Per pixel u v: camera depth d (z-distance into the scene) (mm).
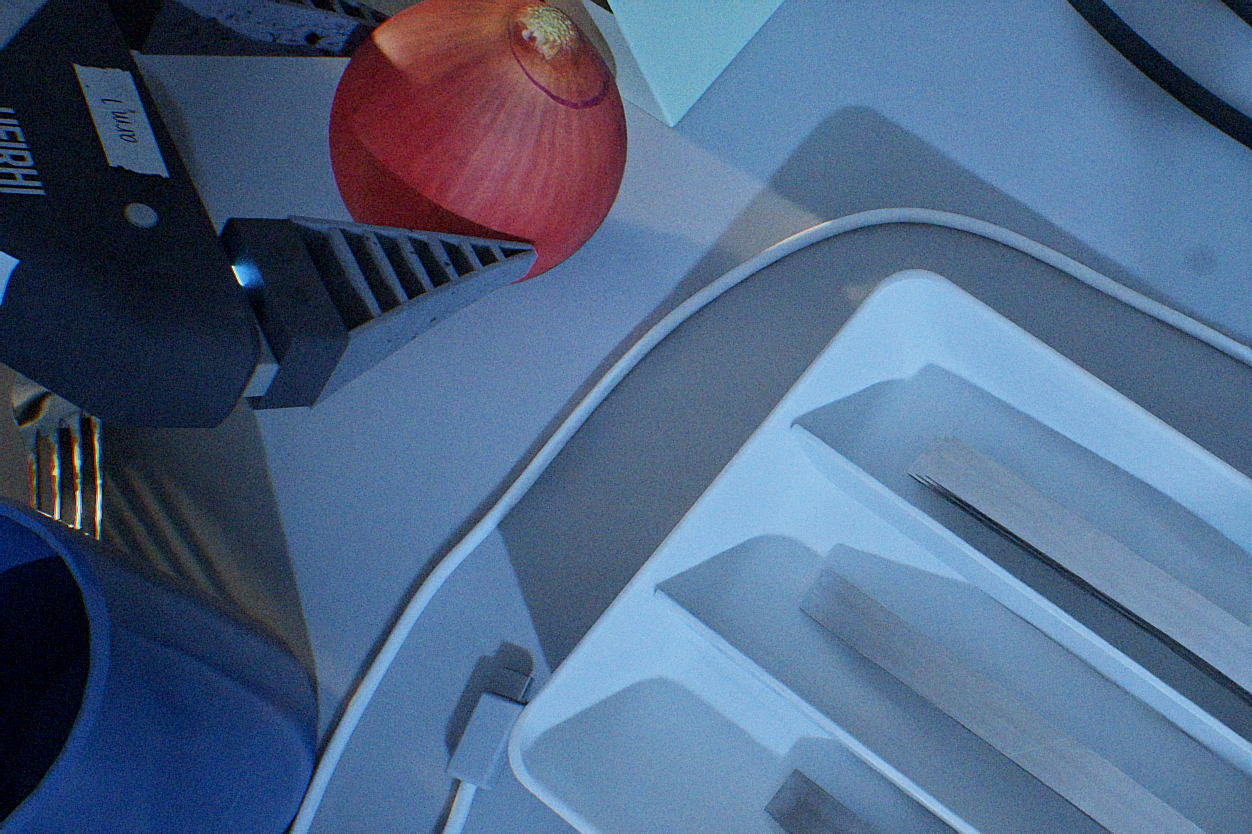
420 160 368
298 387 325
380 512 411
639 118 447
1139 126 438
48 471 420
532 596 402
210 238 311
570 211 389
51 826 303
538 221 384
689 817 377
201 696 337
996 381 404
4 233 284
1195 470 370
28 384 422
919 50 450
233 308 305
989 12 453
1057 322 420
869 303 380
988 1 454
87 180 301
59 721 391
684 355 422
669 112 438
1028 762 357
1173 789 374
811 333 422
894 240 430
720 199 437
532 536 407
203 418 311
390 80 369
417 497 412
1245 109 438
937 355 410
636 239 434
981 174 436
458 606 402
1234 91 441
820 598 389
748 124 445
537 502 410
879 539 398
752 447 370
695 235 434
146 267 297
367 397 422
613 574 403
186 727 331
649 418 416
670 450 413
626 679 378
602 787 377
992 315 378
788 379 418
